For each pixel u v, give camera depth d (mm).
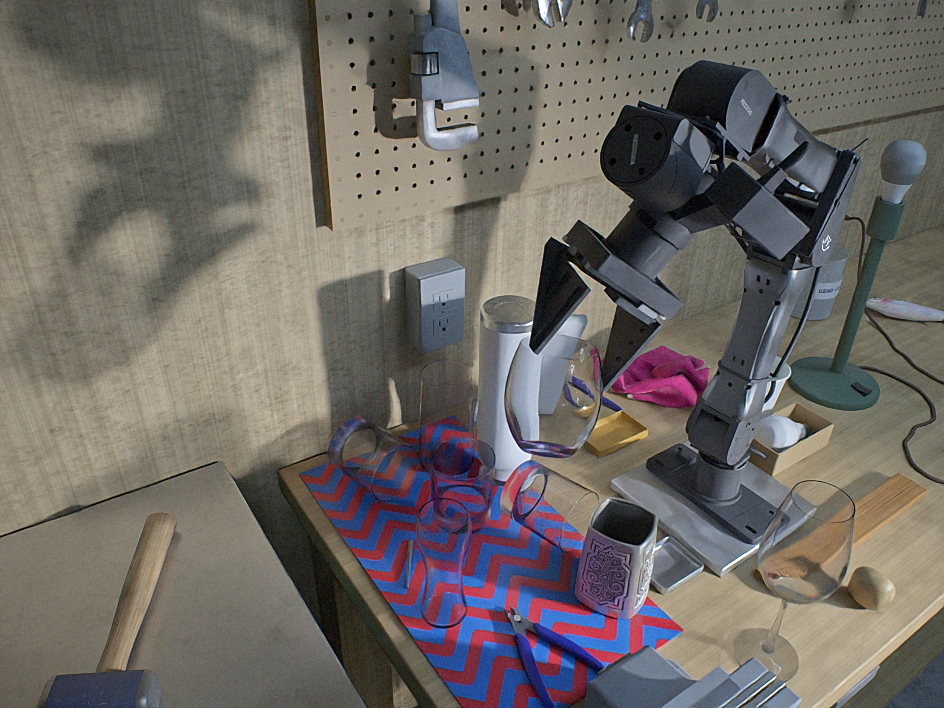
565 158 1054
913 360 1323
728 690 618
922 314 1433
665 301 644
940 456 1089
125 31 696
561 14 879
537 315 650
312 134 850
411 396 1124
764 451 1043
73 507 889
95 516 880
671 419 1157
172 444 928
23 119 681
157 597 780
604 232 1201
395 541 922
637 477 1017
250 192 839
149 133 750
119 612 729
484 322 864
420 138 851
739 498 969
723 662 784
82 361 816
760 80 604
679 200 584
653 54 1058
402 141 895
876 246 1105
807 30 1228
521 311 870
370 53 822
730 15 1110
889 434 1133
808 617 836
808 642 807
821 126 1375
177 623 753
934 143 1707
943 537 946
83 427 851
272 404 987
